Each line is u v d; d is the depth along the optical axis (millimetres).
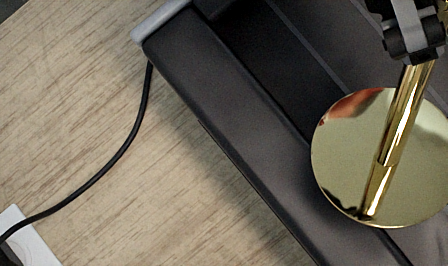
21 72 1042
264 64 822
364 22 818
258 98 787
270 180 779
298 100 817
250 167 782
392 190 681
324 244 770
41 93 1037
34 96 1037
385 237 769
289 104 817
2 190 1030
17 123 1036
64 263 1016
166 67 797
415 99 600
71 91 1034
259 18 827
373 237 767
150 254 1009
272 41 824
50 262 1012
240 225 1003
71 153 1027
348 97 710
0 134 1037
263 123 784
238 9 828
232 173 1009
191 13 800
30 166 1030
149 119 1023
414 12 437
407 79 584
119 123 1026
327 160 691
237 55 826
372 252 766
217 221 1005
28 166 1030
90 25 1039
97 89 1032
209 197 1009
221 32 829
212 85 791
